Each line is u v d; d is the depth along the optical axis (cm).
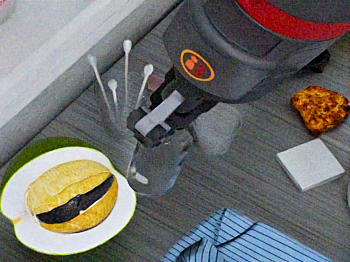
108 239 101.6
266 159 114.4
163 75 122.5
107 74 122.4
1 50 75.4
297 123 117.9
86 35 76.2
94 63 106.9
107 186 99.5
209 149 115.1
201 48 48.4
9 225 107.9
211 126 117.4
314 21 45.8
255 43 47.8
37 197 98.6
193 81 51.2
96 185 99.0
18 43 75.9
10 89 70.7
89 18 75.2
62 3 78.9
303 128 117.4
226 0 48.4
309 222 108.9
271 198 110.8
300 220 109.0
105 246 106.4
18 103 73.0
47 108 116.9
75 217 98.8
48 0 79.0
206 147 115.3
